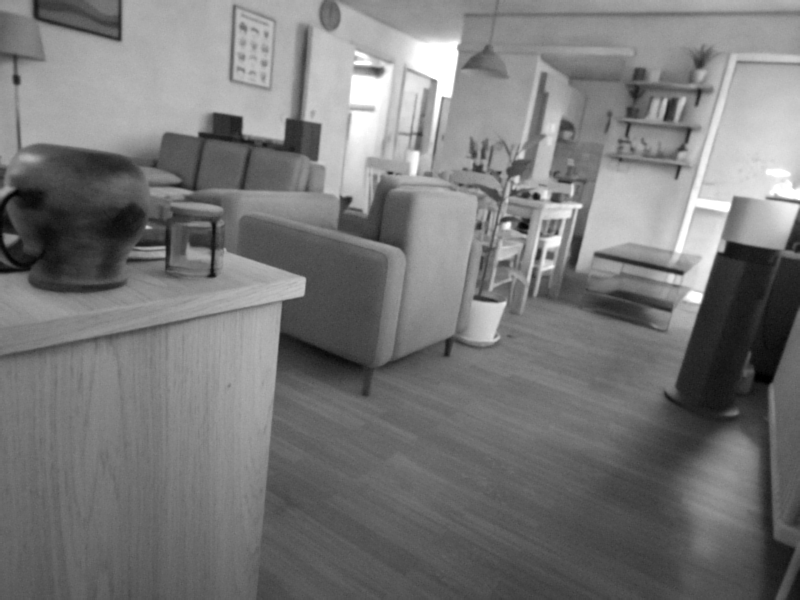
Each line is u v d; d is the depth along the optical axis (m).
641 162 5.019
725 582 1.361
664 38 4.768
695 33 4.635
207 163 3.844
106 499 0.585
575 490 1.666
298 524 1.345
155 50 4.434
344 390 2.111
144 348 0.574
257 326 0.704
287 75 5.634
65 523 0.552
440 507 1.491
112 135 4.331
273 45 5.360
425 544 1.340
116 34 4.139
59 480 0.535
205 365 0.649
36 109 3.850
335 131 6.297
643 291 4.149
